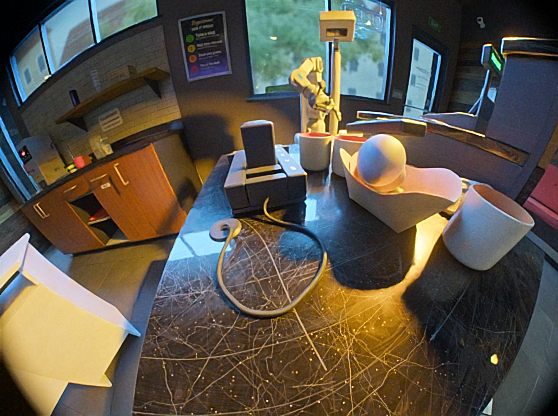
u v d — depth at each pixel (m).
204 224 0.201
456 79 1.222
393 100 1.405
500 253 0.075
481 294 0.082
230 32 0.753
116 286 0.746
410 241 0.153
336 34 0.470
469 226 0.101
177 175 0.990
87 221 0.785
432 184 0.169
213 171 0.385
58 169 0.650
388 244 0.154
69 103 0.500
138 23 0.440
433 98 1.502
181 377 0.061
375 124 0.261
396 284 0.115
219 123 1.205
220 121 1.197
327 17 0.403
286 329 0.096
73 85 0.442
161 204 0.929
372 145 0.139
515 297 0.062
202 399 0.053
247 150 0.215
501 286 0.078
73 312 0.235
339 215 0.203
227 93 1.067
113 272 0.842
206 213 0.223
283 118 1.331
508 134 0.119
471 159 0.207
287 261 0.148
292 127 1.407
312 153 0.303
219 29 0.705
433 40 0.926
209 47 0.776
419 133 0.217
